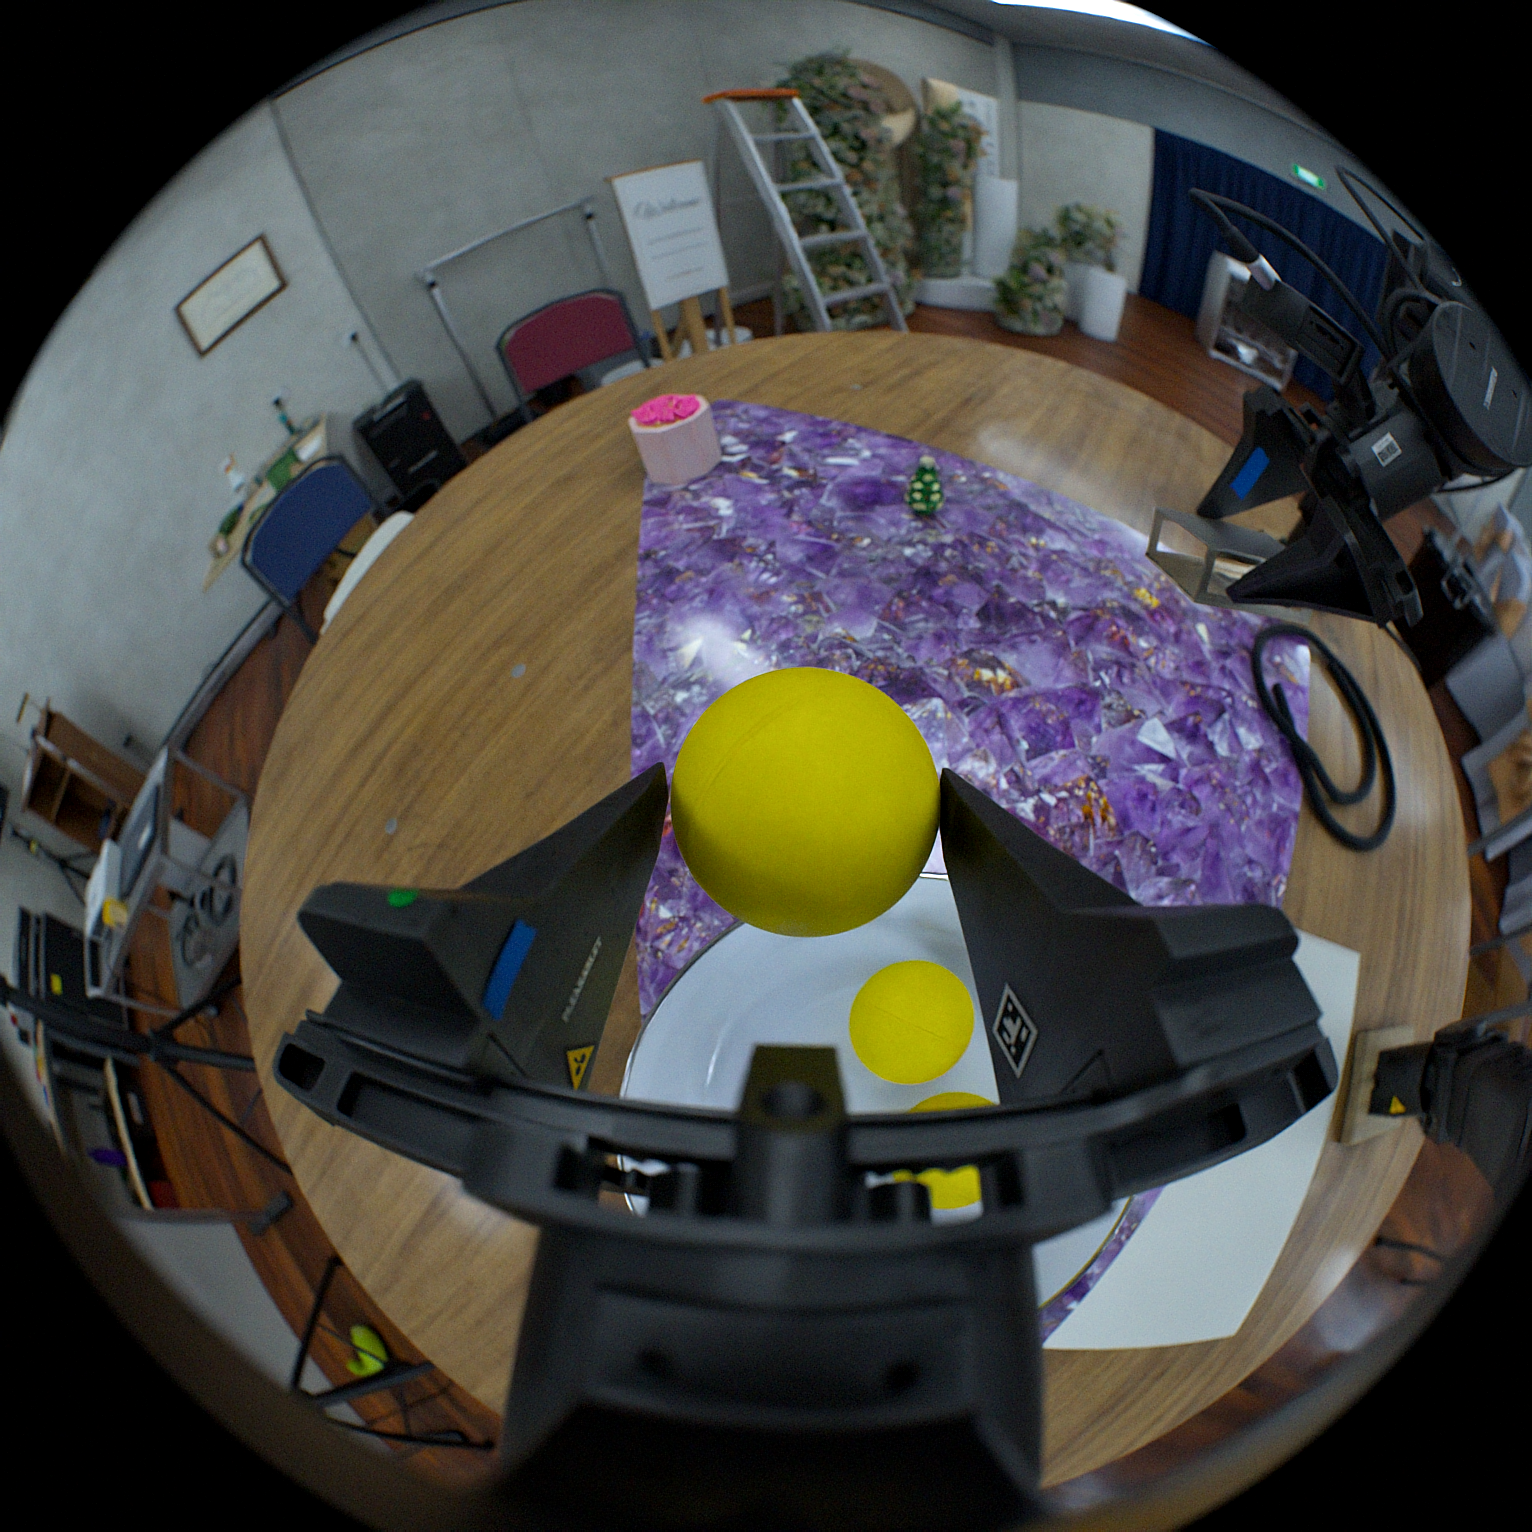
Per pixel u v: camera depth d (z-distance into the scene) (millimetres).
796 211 1655
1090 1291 183
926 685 374
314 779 424
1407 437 64
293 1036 58
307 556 936
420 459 1969
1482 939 535
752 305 2765
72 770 881
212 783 1573
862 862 102
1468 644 597
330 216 738
